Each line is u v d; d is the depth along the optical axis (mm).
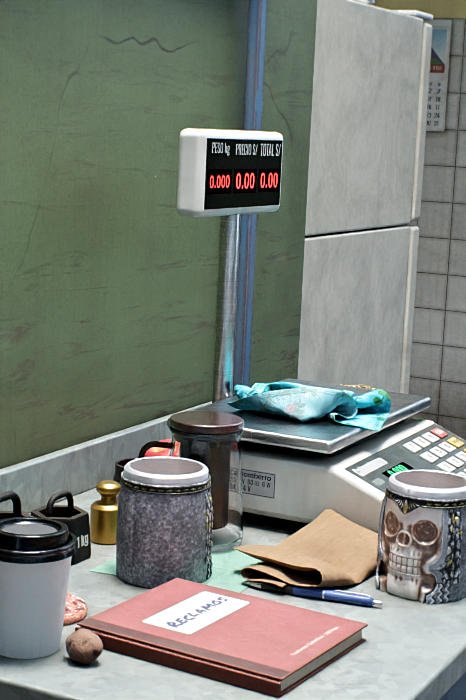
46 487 1669
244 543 1563
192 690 1149
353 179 2544
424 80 2820
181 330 1964
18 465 1623
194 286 1984
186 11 1878
